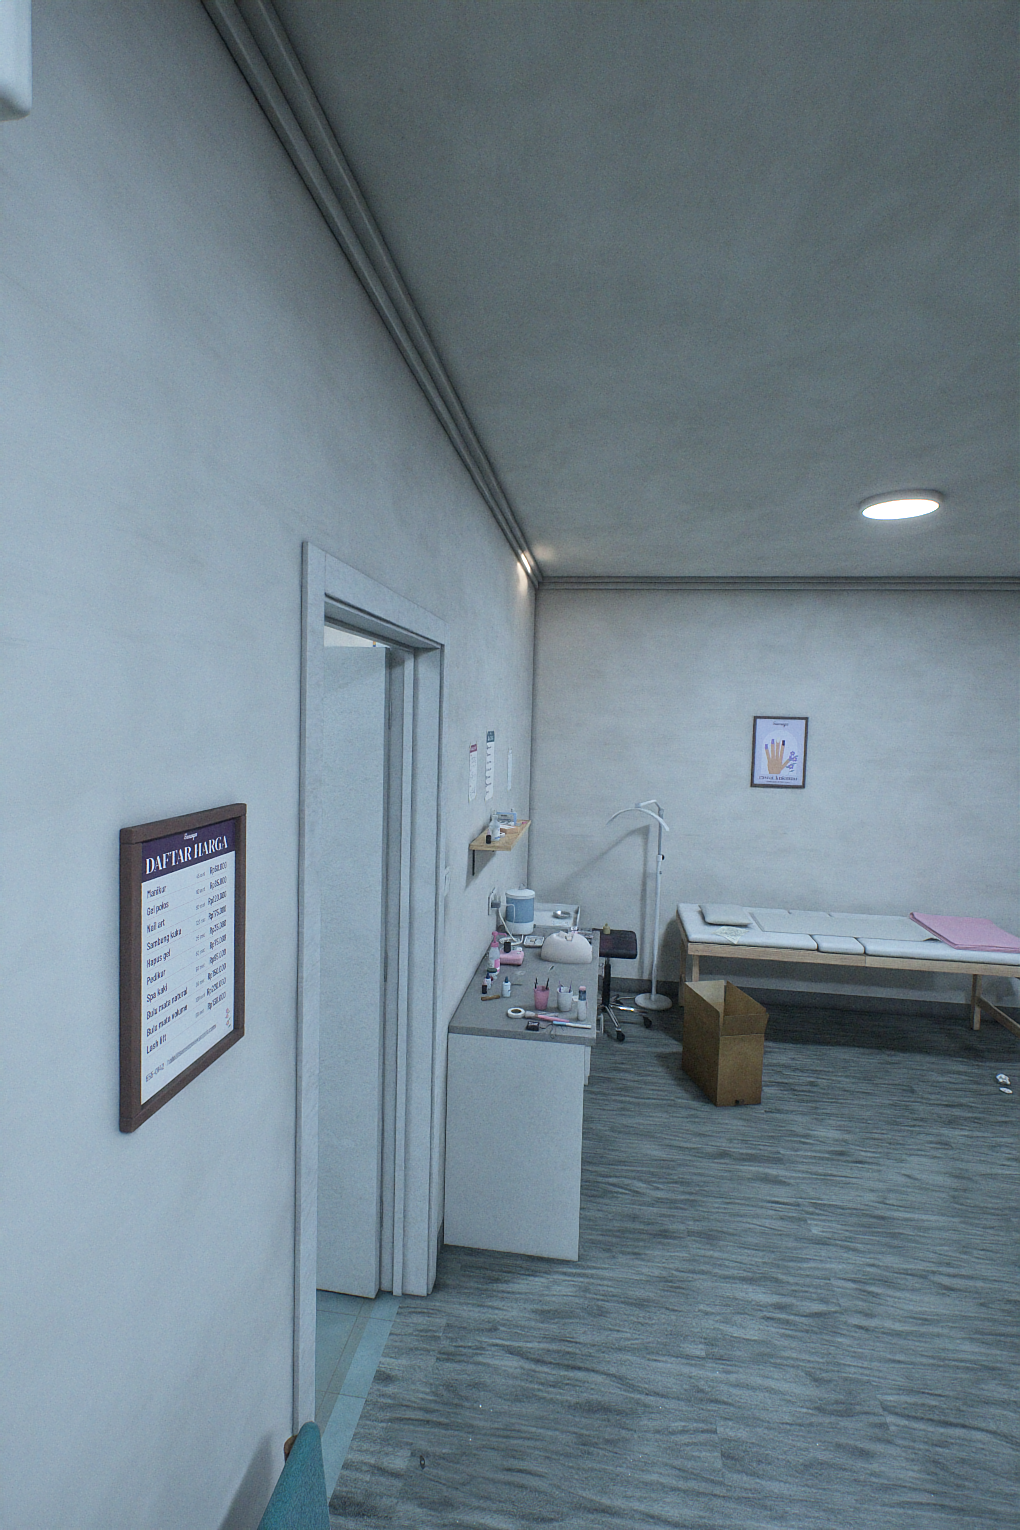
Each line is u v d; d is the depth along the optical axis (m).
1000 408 2.046
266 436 1.051
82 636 0.698
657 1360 2.073
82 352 0.686
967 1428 1.897
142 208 0.764
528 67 1.007
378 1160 2.245
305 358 1.172
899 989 4.591
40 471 0.641
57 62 0.644
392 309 1.544
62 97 0.651
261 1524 0.892
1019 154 1.137
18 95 0.368
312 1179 1.287
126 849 0.759
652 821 4.752
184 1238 0.909
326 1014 2.234
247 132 0.970
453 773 2.415
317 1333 2.133
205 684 0.914
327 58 1.001
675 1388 1.988
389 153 1.169
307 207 1.160
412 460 1.805
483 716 2.957
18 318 0.612
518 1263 2.425
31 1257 0.661
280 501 1.102
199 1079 0.931
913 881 4.546
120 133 0.727
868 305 1.559
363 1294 2.259
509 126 1.109
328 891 2.212
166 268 0.808
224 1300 1.015
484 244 1.390
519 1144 2.449
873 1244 2.557
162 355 0.806
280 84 1.010
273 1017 1.138
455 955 2.552
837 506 3.016
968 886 4.503
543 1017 2.512
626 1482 1.740
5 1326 0.634
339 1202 2.258
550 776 4.831
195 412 0.872
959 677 4.448
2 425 0.600
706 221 1.309
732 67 0.999
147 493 0.788
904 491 2.782
